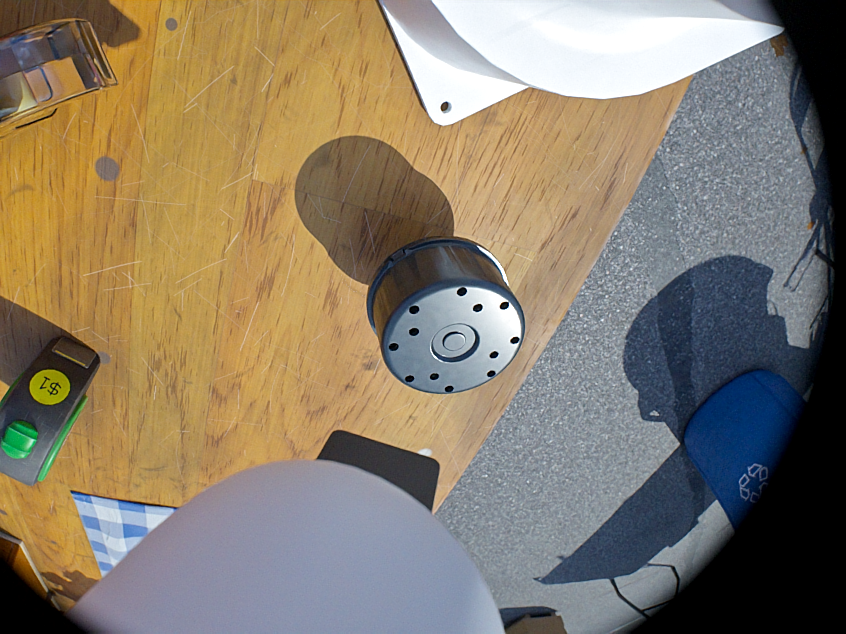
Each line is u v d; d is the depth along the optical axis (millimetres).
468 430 283
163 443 270
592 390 1362
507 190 205
